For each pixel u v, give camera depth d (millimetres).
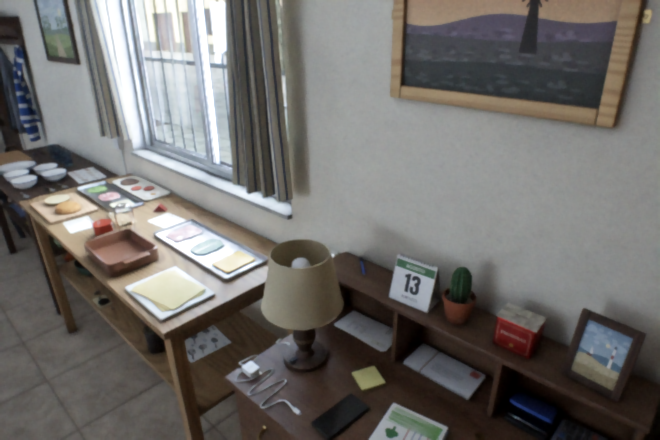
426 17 1106
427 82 1162
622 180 930
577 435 1099
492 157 1116
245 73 1480
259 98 1475
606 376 961
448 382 1279
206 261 1730
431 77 1150
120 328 2011
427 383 1294
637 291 976
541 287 1133
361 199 1472
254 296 1639
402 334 1356
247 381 1305
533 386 1219
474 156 1149
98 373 2347
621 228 960
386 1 1180
